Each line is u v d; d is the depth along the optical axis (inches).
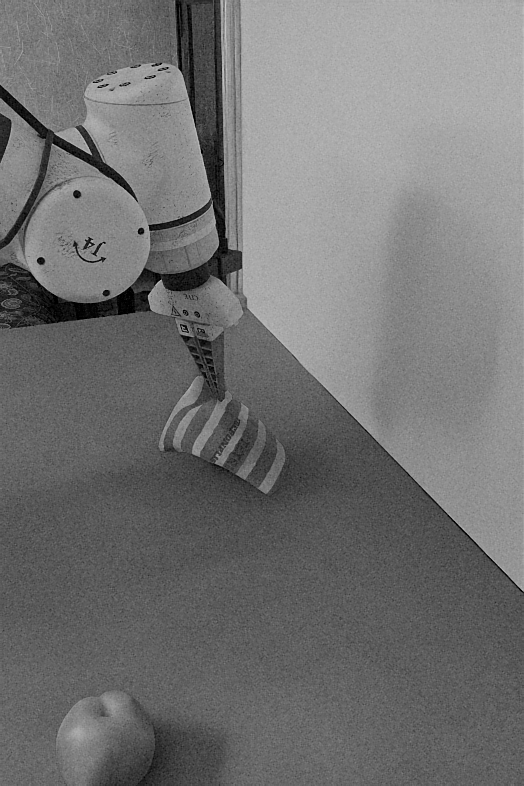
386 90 34.75
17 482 38.02
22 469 39.12
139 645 28.11
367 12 35.25
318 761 23.74
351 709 25.54
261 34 48.57
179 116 26.61
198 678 26.71
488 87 27.75
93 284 21.61
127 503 36.41
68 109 94.61
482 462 32.18
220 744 24.28
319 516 35.54
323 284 45.54
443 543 33.74
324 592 30.79
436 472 36.11
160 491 37.36
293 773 23.35
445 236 32.06
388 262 37.27
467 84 28.91
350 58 37.58
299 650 27.93
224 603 30.17
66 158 21.24
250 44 50.79
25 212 19.84
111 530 34.47
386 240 37.10
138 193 27.18
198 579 31.47
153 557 32.74
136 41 93.87
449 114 30.35
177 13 91.23
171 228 28.53
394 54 33.58
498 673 27.00
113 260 21.57
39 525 34.78
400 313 36.95
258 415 44.65
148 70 26.79
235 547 33.40
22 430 42.86
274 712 25.41
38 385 48.17
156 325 57.83
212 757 23.84
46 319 75.31
